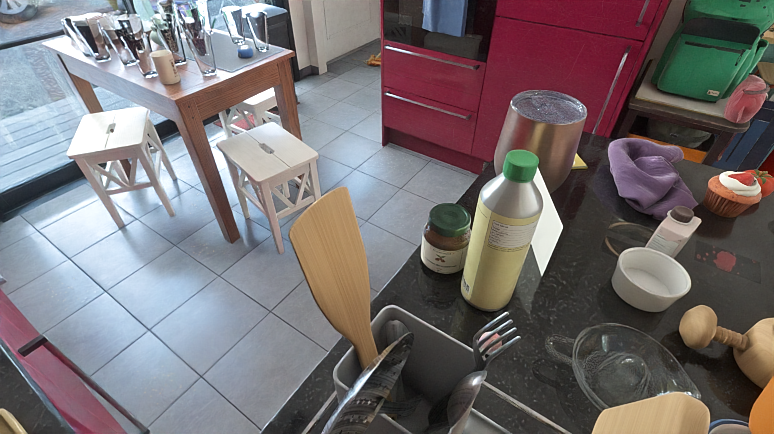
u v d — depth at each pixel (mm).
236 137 1775
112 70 1562
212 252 1850
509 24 1688
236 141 1749
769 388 328
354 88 3225
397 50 2034
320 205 256
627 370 479
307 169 1700
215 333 1528
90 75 1732
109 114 1940
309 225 251
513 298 559
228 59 1642
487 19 1729
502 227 433
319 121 2805
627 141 761
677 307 547
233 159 1641
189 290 1683
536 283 579
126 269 1771
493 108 1952
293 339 1509
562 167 653
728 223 677
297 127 1959
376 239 1915
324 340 1505
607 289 571
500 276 486
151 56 1389
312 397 454
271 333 1528
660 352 497
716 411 443
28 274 1749
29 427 430
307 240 252
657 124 1738
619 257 559
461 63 1916
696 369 480
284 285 1704
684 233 550
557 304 551
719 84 1494
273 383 1380
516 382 468
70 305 1625
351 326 312
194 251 1854
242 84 1600
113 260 1812
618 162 734
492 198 431
